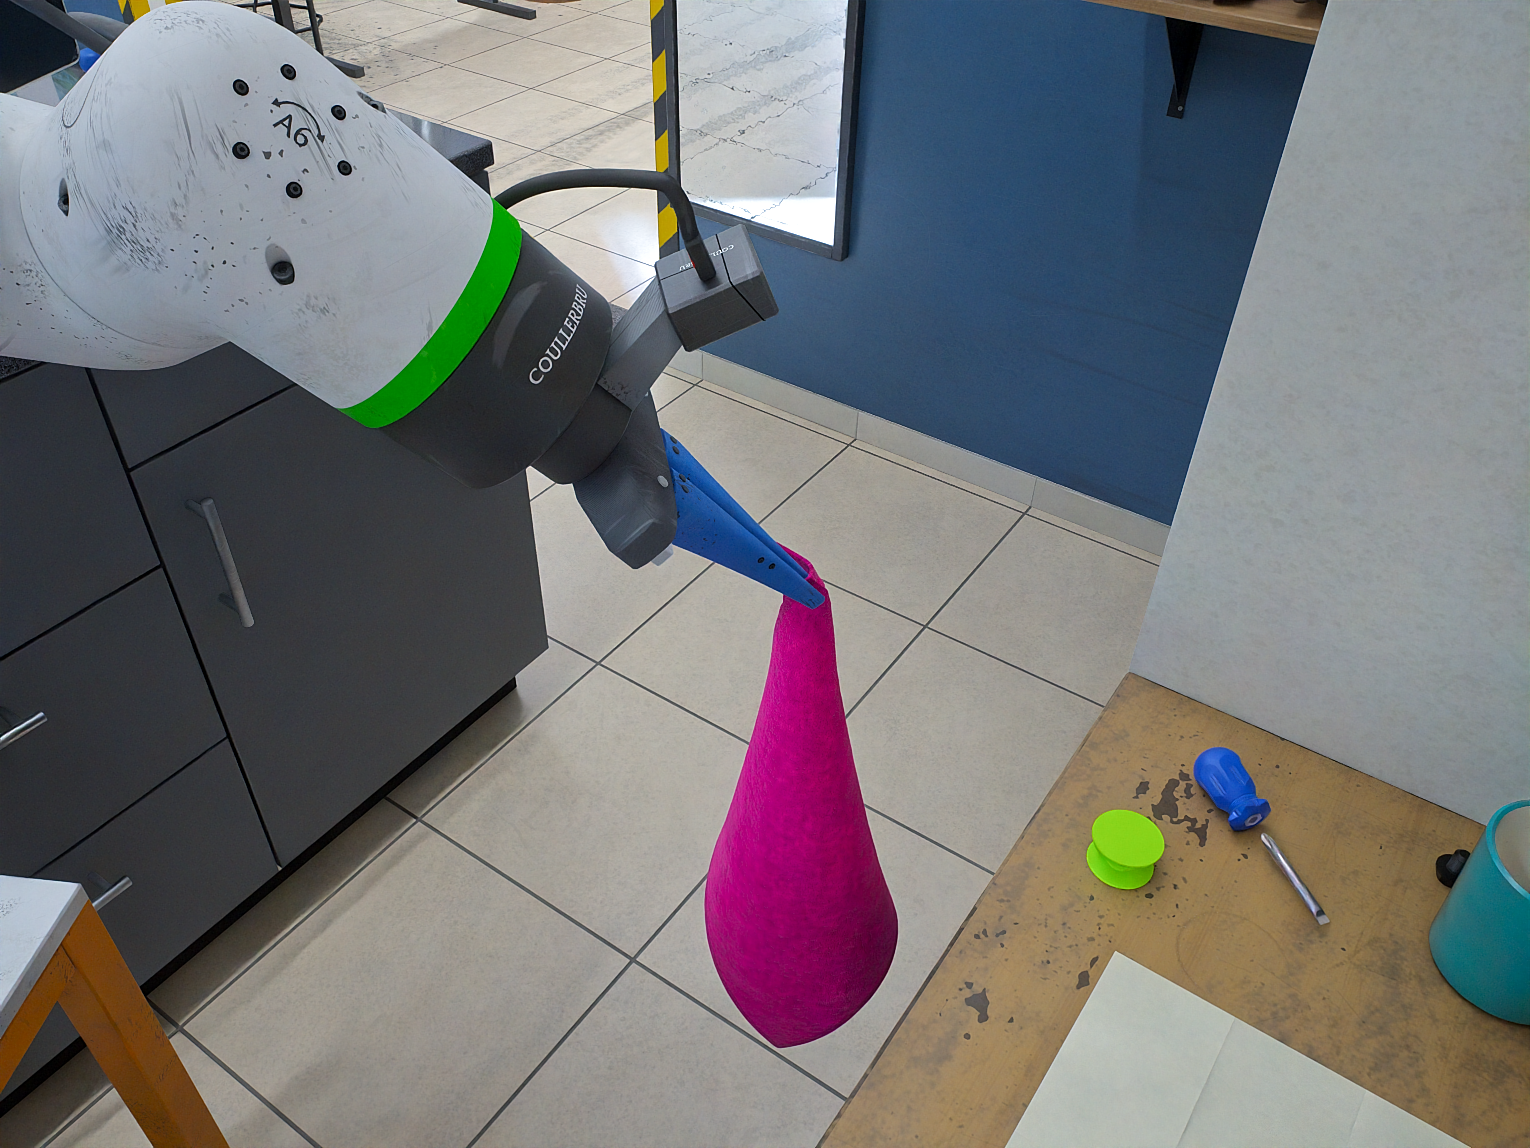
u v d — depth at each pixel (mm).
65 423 1120
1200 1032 623
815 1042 1555
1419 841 720
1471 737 707
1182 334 2067
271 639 1434
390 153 428
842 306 2449
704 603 2195
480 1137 1454
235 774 1469
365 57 4447
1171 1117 588
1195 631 778
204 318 434
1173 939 665
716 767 1902
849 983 796
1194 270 1997
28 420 1090
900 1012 1590
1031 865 701
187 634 1329
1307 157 593
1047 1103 592
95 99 386
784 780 695
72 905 746
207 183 391
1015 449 2392
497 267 454
